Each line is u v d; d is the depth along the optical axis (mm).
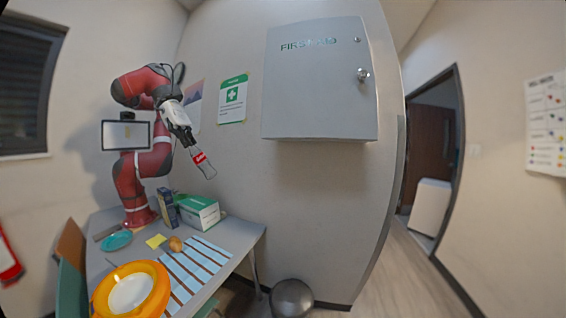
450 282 343
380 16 299
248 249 426
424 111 1315
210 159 674
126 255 202
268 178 561
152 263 188
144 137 420
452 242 491
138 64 500
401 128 364
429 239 925
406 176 1567
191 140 369
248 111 558
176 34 695
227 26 556
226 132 613
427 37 609
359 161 434
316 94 318
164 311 117
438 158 1293
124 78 169
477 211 343
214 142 649
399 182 385
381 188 413
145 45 486
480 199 337
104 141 251
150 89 243
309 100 326
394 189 394
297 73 326
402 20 682
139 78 205
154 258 252
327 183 481
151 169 402
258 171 573
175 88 302
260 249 635
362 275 460
